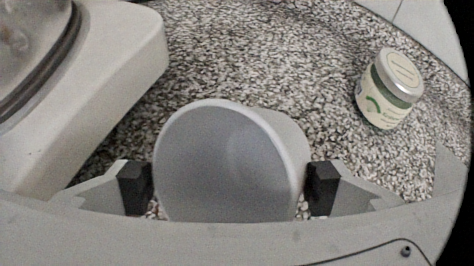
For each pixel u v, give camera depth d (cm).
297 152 8.3
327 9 25.9
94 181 8.2
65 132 14.6
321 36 26.9
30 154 12.9
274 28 27.5
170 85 23.4
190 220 10.4
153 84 23.6
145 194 9.4
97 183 8.0
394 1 19.0
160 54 20.2
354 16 24.0
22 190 12.6
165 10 30.2
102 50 17.1
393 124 17.9
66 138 14.9
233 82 23.3
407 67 15.7
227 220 11.0
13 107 13.7
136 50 17.3
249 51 25.4
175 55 25.5
